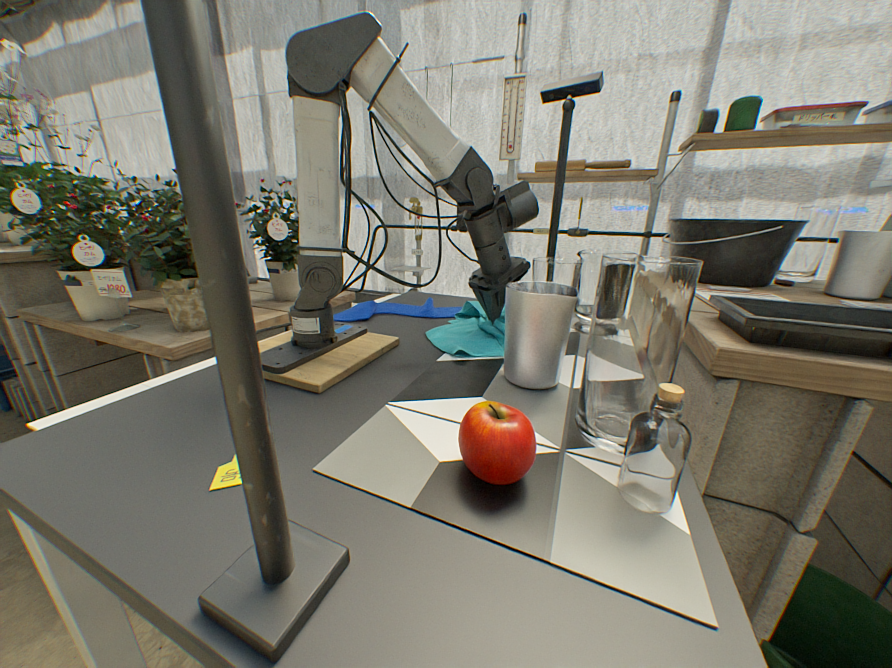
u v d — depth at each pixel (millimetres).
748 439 433
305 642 178
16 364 1301
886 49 929
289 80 405
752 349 390
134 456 311
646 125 1174
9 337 1277
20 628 783
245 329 150
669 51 1094
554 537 238
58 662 725
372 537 237
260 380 161
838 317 459
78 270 996
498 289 573
